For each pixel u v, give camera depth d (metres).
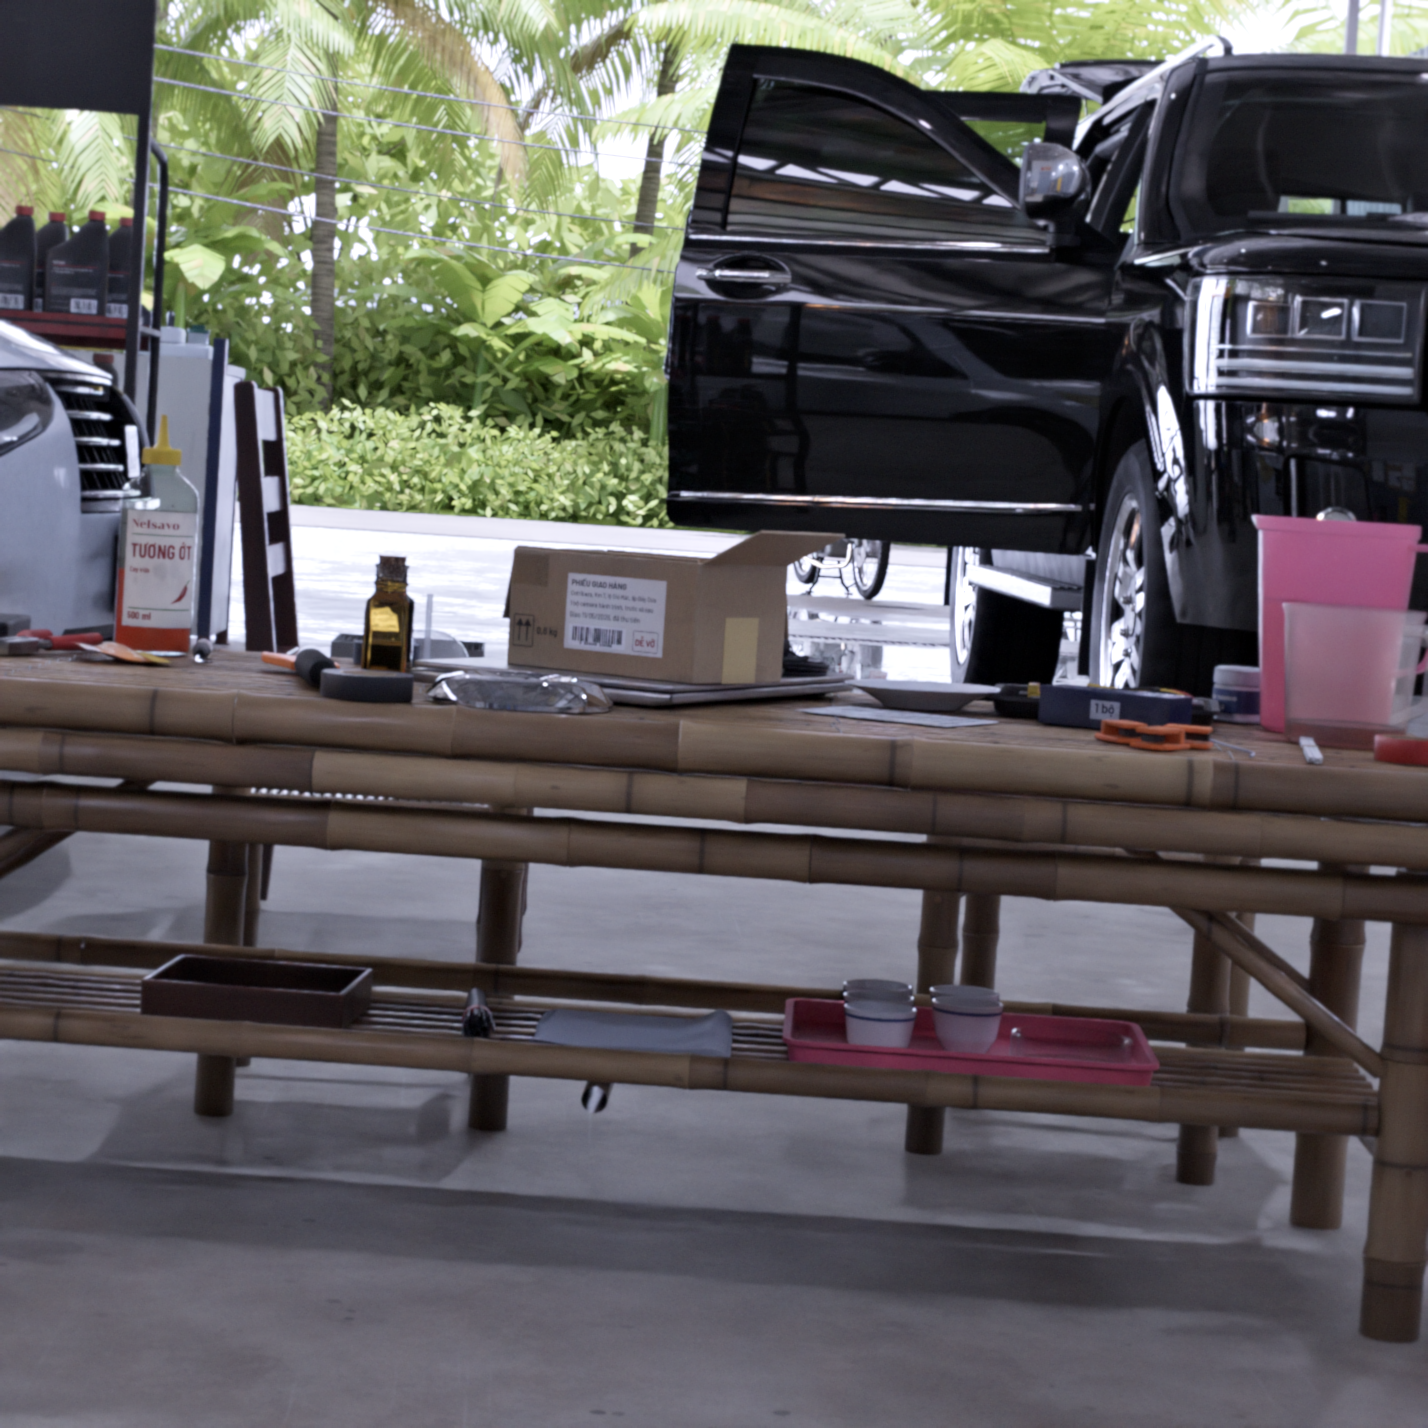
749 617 2.797
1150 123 8.610
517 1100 3.411
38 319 6.864
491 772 2.584
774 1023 3.016
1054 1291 2.747
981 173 7.867
